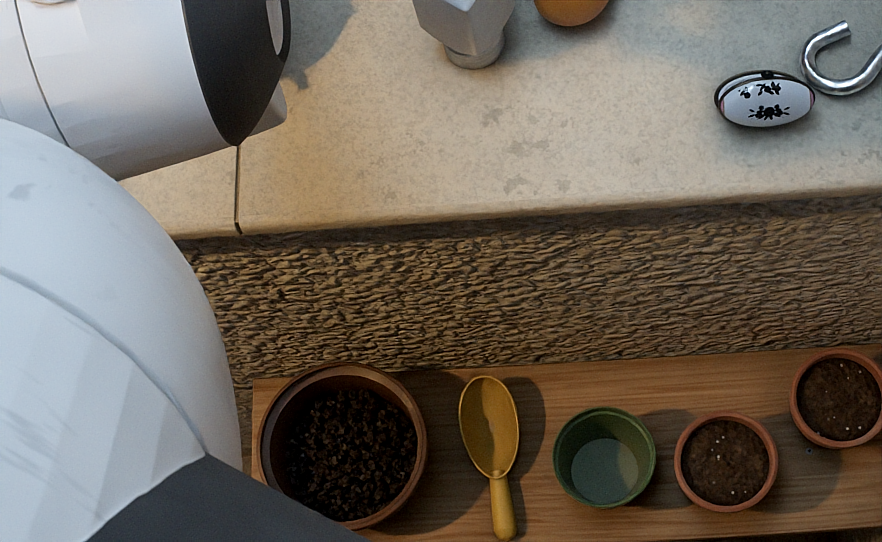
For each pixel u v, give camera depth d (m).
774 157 0.793
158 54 0.372
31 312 0.163
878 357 1.211
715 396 1.221
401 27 0.856
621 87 0.821
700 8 0.832
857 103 0.797
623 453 1.214
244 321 1.123
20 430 0.145
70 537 0.140
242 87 0.392
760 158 0.794
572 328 1.165
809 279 1.045
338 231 0.919
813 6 0.822
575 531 1.199
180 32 0.371
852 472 1.180
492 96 0.831
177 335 0.191
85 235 0.186
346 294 1.057
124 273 0.187
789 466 1.191
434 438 1.245
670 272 1.021
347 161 0.830
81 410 0.156
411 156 0.825
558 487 1.214
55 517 0.140
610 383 1.239
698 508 1.190
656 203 0.802
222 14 0.377
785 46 0.816
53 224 0.183
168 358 0.184
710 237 0.946
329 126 0.840
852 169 0.784
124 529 0.147
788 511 1.177
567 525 1.201
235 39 0.382
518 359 1.267
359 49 0.855
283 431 1.216
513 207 0.808
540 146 0.816
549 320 1.141
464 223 0.906
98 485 0.149
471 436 1.226
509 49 0.840
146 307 0.186
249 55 0.389
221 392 0.203
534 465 1.224
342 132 0.837
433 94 0.837
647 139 0.808
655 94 0.817
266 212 0.826
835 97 0.800
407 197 0.817
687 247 0.968
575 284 1.044
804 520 1.173
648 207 0.809
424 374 1.266
